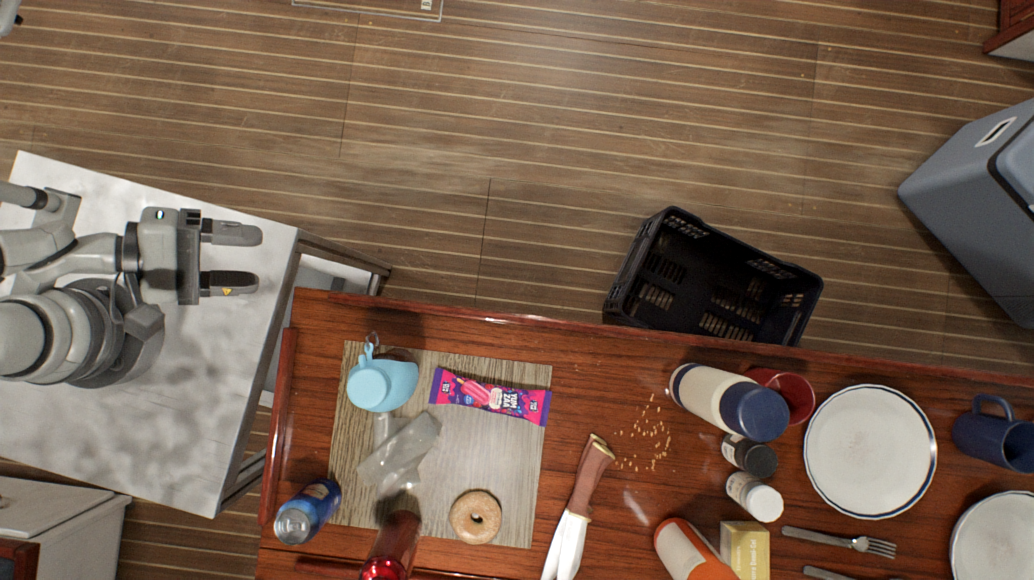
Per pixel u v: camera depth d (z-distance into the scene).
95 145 1.607
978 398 0.807
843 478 0.832
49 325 0.651
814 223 1.597
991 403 0.841
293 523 0.713
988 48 1.596
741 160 1.605
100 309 0.723
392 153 1.606
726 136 1.609
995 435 0.762
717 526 0.833
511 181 1.603
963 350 1.581
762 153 1.606
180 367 0.819
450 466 0.834
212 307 0.823
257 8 1.626
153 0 1.627
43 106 1.613
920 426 0.813
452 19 1.624
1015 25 1.507
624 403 0.841
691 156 1.606
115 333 0.737
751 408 0.610
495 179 1.603
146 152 1.607
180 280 0.524
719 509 0.834
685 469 0.837
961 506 0.834
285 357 0.815
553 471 0.836
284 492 0.835
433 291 1.589
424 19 1.623
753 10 1.625
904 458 0.828
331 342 0.845
